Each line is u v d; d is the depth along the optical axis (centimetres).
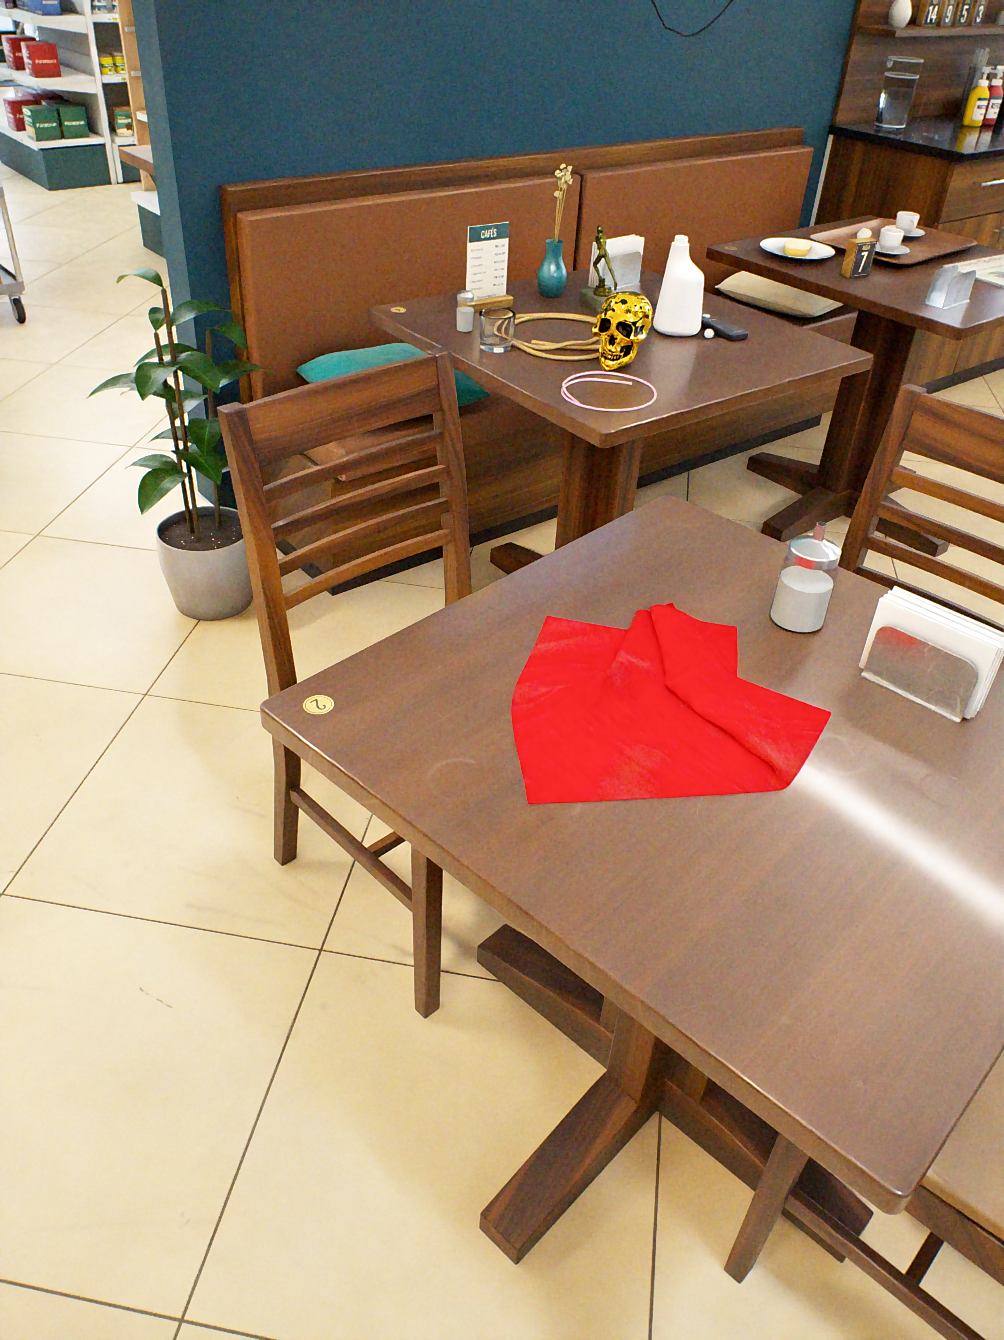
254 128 235.4
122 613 258.6
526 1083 160.9
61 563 276.0
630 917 92.9
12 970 172.8
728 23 306.3
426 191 261.8
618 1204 146.4
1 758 214.2
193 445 238.5
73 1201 143.0
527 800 104.3
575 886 95.5
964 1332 114.1
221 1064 160.9
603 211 298.2
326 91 241.4
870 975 88.9
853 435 300.3
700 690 118.0
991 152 333.5
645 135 308.0
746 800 105.9
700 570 142.4
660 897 94.9
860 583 141.7
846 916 94.1
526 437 277.6
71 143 597.6
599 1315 134.6
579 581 138.6
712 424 326.7
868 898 96.0
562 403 187.7
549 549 294.3
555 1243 141.7
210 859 194.8
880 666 122.3
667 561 144.0
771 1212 126.0
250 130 235.0
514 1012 171.1
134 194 499.9
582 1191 146.9
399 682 118.9
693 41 301.5
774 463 333.3
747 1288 138.1
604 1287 137.4
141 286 468.2
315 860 195.8
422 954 159.6
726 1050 82.4
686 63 304.0
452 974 176.6
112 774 212.0
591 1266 139.5
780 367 208.4
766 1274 139.7
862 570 174.6
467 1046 165.6
